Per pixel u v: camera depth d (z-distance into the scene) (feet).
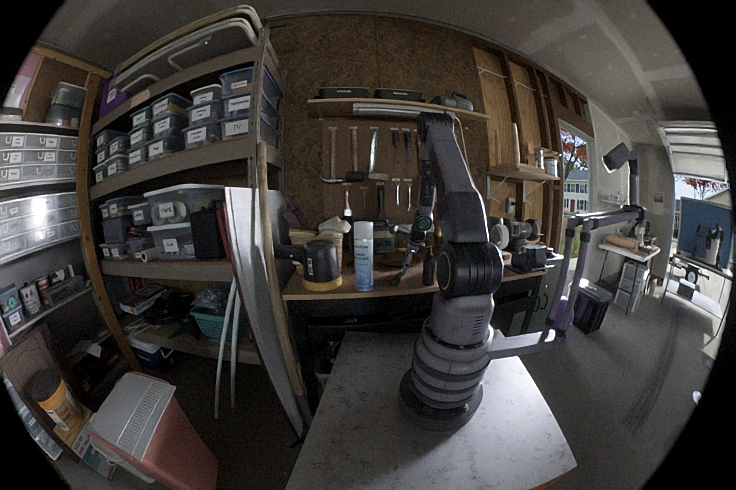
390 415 1.238
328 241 2.551
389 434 1.070
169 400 1.339
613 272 5.801
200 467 1.236
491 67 3.977
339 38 3.468
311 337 2.435
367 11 3.132
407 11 3.073
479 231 1.050
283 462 2.046
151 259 2.794
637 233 3.961
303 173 4.126
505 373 1.420
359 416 1.245
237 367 4.172
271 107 3.087
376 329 2.466
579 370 2.646
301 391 2.114
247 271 2.124
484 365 0.997
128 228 2.726
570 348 3.468
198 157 2.438
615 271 5.825
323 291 2.416
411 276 2.791
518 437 0.766
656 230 3.785
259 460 1.989
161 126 2.326
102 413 0.593
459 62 3.711
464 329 0.996
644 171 4.188
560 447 0.503
